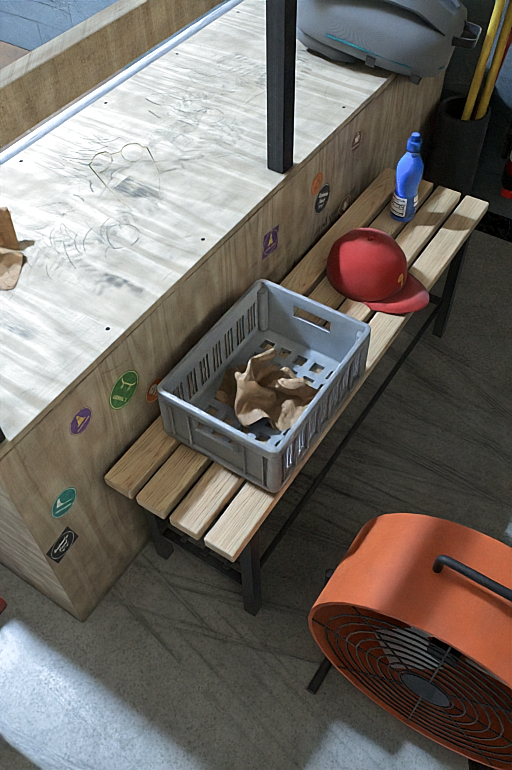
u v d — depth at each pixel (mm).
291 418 1431
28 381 1198
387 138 1976
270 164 1549
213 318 1541
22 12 3055
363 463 1905
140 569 1727
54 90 909
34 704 1536
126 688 1554
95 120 1700
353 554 1304
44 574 1492
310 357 1534
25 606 1674
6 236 1401
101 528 1516
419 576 1154
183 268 1367
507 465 1893
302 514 1813
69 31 925
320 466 1901
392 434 1962
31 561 1475
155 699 1539
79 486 1363
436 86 2142
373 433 1965
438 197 1894
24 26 3108
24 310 1303
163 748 1478
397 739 1481
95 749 1479
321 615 1393
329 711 1518
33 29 3089
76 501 1377
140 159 1596
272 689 1548
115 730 1501
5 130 870
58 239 1427
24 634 1632
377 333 1591
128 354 1309
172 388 1352
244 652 1598
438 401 2031
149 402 1457
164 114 1711
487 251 2428
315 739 1484
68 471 1306
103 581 1638
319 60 1862
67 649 1609
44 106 906
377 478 1875
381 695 1412
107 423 1351
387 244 1614
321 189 1737
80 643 1617
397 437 1956
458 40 1740
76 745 1484
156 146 1627
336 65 1844
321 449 1935
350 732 1491
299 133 1650
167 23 1034
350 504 1828
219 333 1424
